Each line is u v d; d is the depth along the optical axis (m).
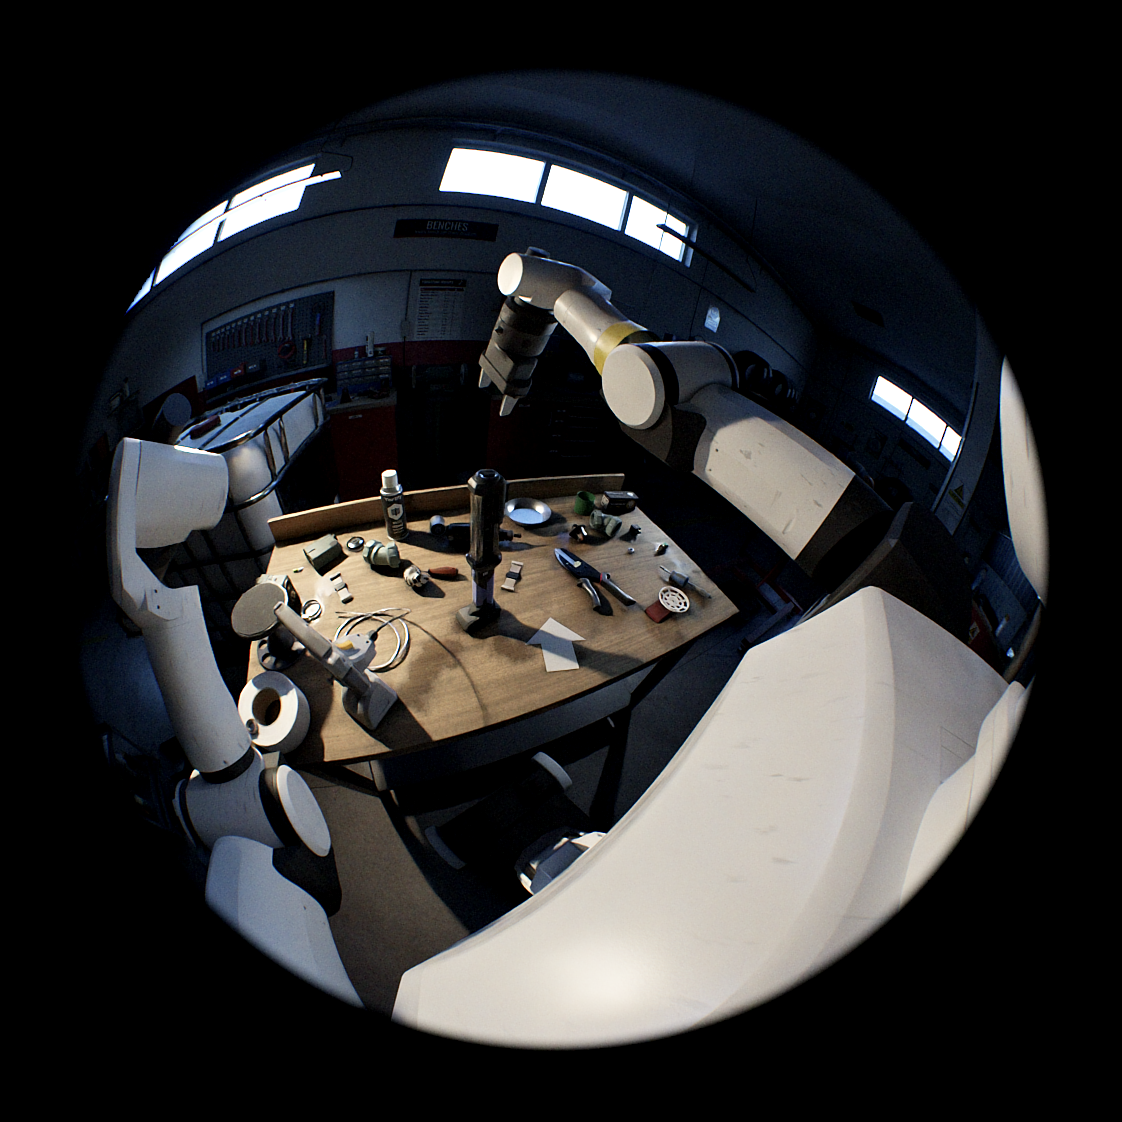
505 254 1.765
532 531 0.940
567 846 0.422
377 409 1.791
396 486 0.717
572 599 0.758
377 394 1.813
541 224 1.616
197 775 0.063
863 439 3.896
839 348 3.573
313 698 0.428
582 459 2.963
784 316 3.228
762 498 0.190
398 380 2.220
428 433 2.713
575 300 0.268
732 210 1.448
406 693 0.498
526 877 0.395
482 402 2.371
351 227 0.971
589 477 1.127
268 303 1.045
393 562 0.692
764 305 2.977
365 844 0.673
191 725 0.070
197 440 0.590
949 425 1.731
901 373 2.412
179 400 0.075
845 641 0.068
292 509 0.893
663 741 1.286
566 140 0.746
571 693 0.568
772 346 3.648
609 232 1.828
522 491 1.036
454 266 1.690
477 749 1.005
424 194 1.012
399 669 0.531
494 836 0.743
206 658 0.105
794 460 0.163
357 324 1.679
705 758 0.068
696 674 1.617
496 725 0.502
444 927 0.469
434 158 0.697
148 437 0.058
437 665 0.558
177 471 0.084
